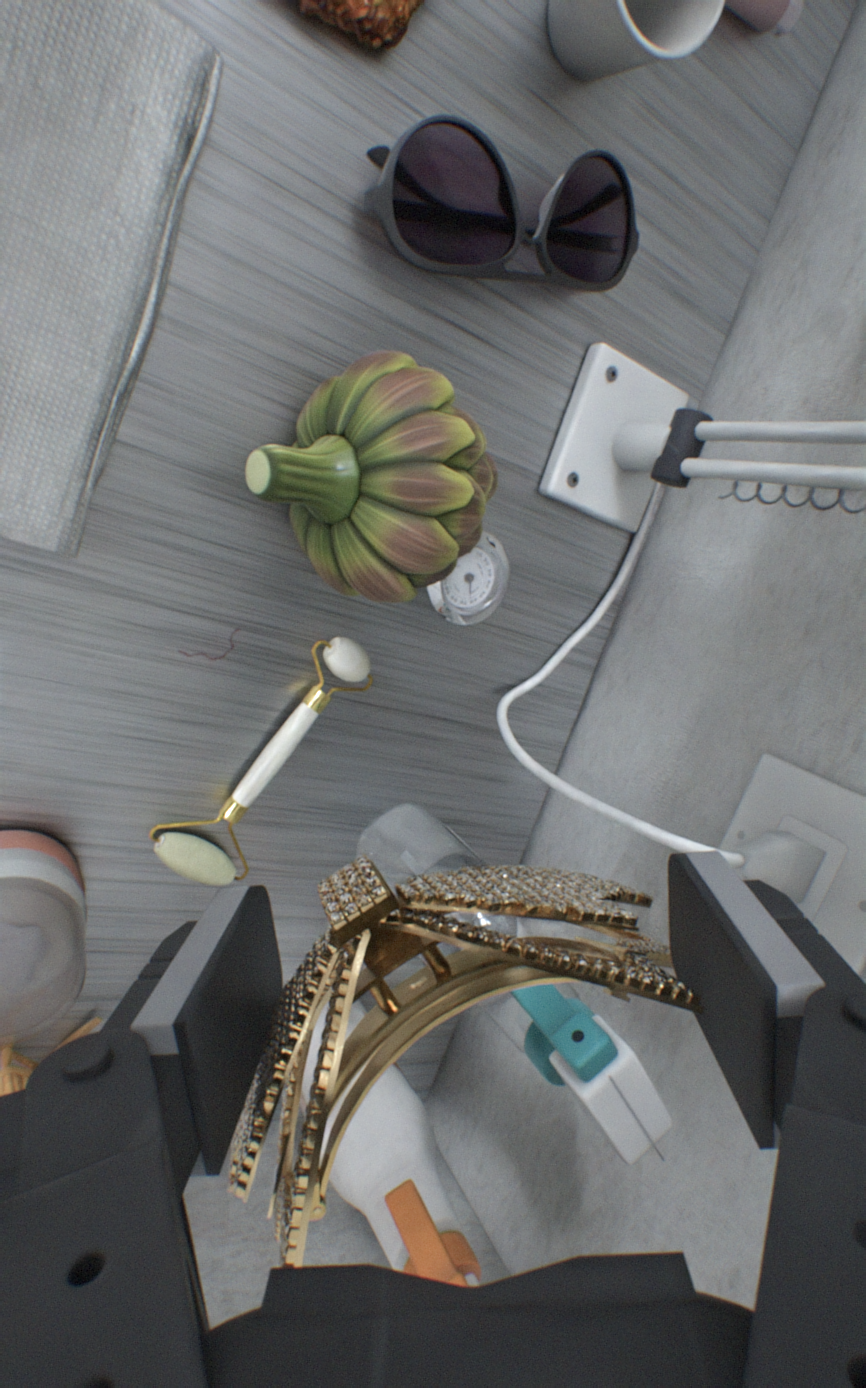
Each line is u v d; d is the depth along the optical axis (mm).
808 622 365
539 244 334
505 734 408
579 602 446
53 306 270
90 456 293
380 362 289
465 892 107
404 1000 116
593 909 103
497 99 330
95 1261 52
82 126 257
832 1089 65
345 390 289
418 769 436
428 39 310
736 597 403
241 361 321
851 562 352
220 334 314
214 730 373
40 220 260
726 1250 345
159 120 265
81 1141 68
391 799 435
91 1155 67
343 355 338
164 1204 55
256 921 115
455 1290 54
